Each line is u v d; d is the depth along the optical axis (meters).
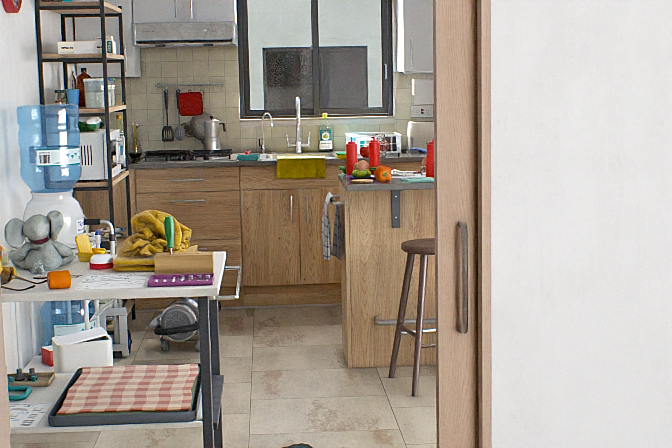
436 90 2.085
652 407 2.148
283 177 6.723
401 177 5.455
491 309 2.103
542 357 2.121
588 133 2.070
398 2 7.135
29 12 5.565
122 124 7.241
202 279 3.655
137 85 7.214
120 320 5.721
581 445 2.149
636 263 2.108
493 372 2.119
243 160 6.715
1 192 4.872
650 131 2.077
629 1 2.043
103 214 6.739
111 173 5.827
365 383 5.200
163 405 3.666
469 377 2.161
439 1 2.064
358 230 5.390
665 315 2.125
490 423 2.128
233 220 6.792
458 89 2.087
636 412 2.147
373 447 4.309
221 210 6.780
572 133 2.069
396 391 5.059
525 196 2.079
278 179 6.776
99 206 6.731
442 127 2.094
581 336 2.121
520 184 2.075
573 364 2.127
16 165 5.179
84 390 3.864
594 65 2.055
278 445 4.355
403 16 6.933
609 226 2.096
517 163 2.070
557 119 2.063
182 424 3.614
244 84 7.359
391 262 5.421
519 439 2.140
